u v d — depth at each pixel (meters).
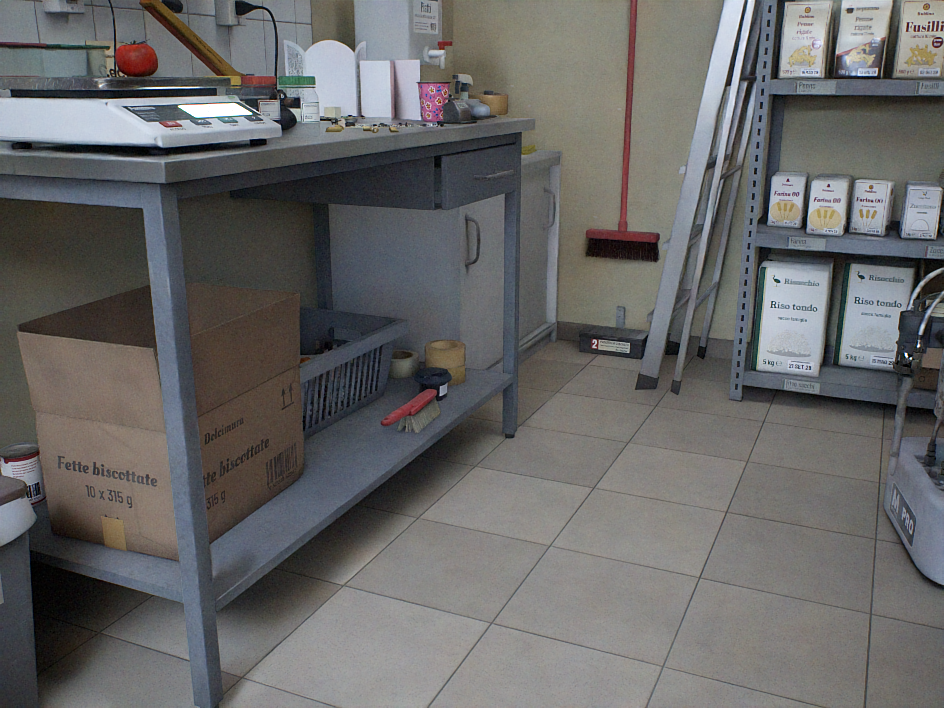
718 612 1.809
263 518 1.756
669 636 1.731
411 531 2.129
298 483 1.906
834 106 3.052
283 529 1.713
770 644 1.707
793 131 3.124
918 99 2.947
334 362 2.116
